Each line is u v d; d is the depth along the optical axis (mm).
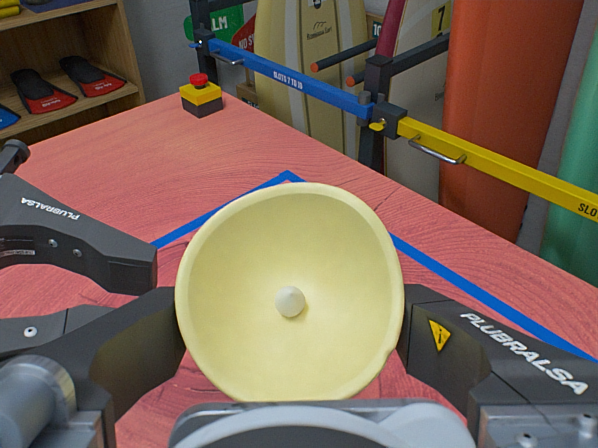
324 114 1733
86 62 2012
